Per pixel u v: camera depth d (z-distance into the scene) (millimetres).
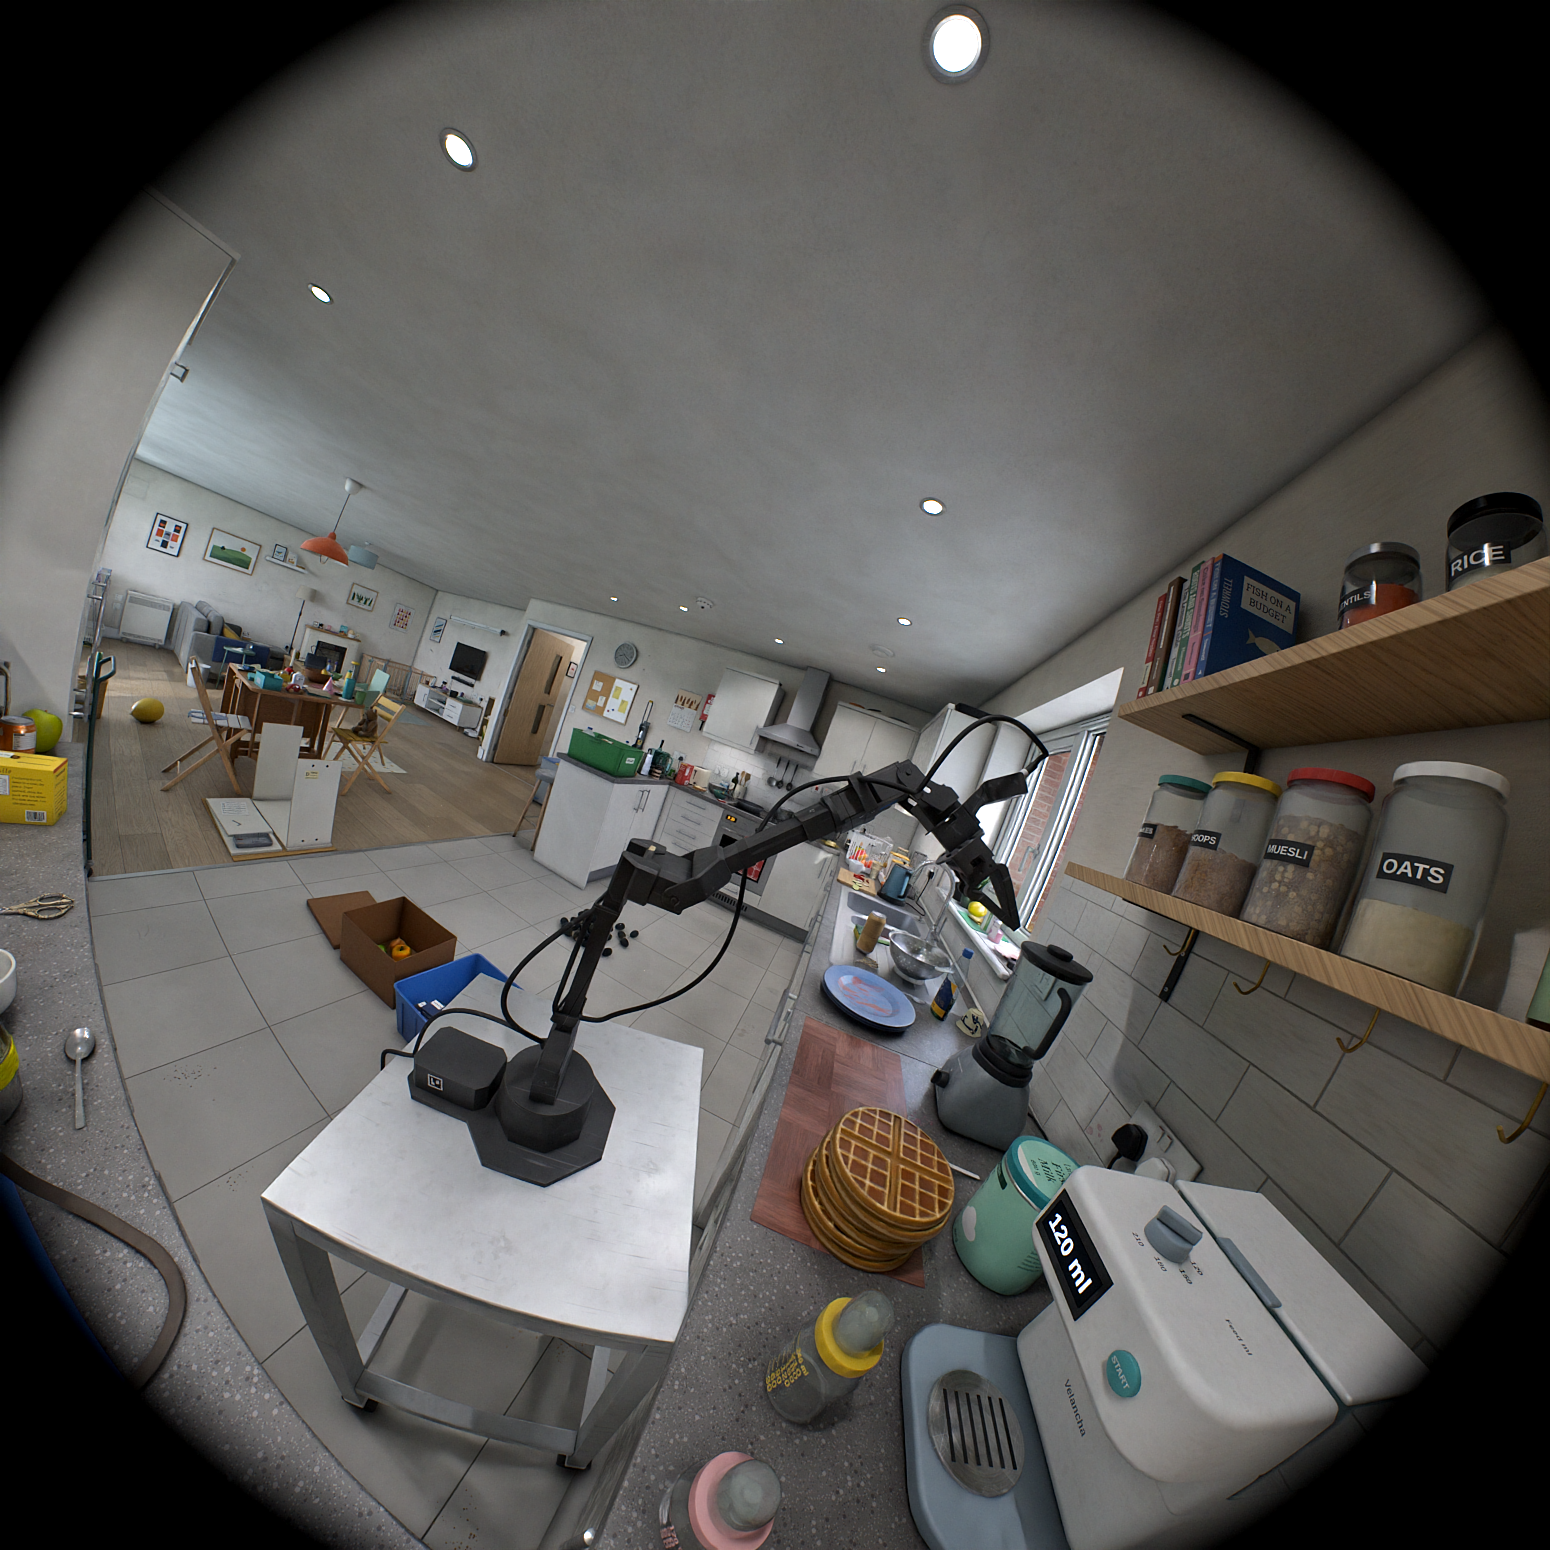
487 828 3113
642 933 2593
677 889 396
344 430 1383
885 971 1259
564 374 938
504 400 1094
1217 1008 418
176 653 2776
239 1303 282
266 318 626
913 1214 337
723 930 3100
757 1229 363
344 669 5545
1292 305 230
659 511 1723
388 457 1648
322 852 1755
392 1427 258
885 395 770
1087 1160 504
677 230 480
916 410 780
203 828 1325
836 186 360
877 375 721
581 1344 541
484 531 2648
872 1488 133
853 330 627
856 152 303
